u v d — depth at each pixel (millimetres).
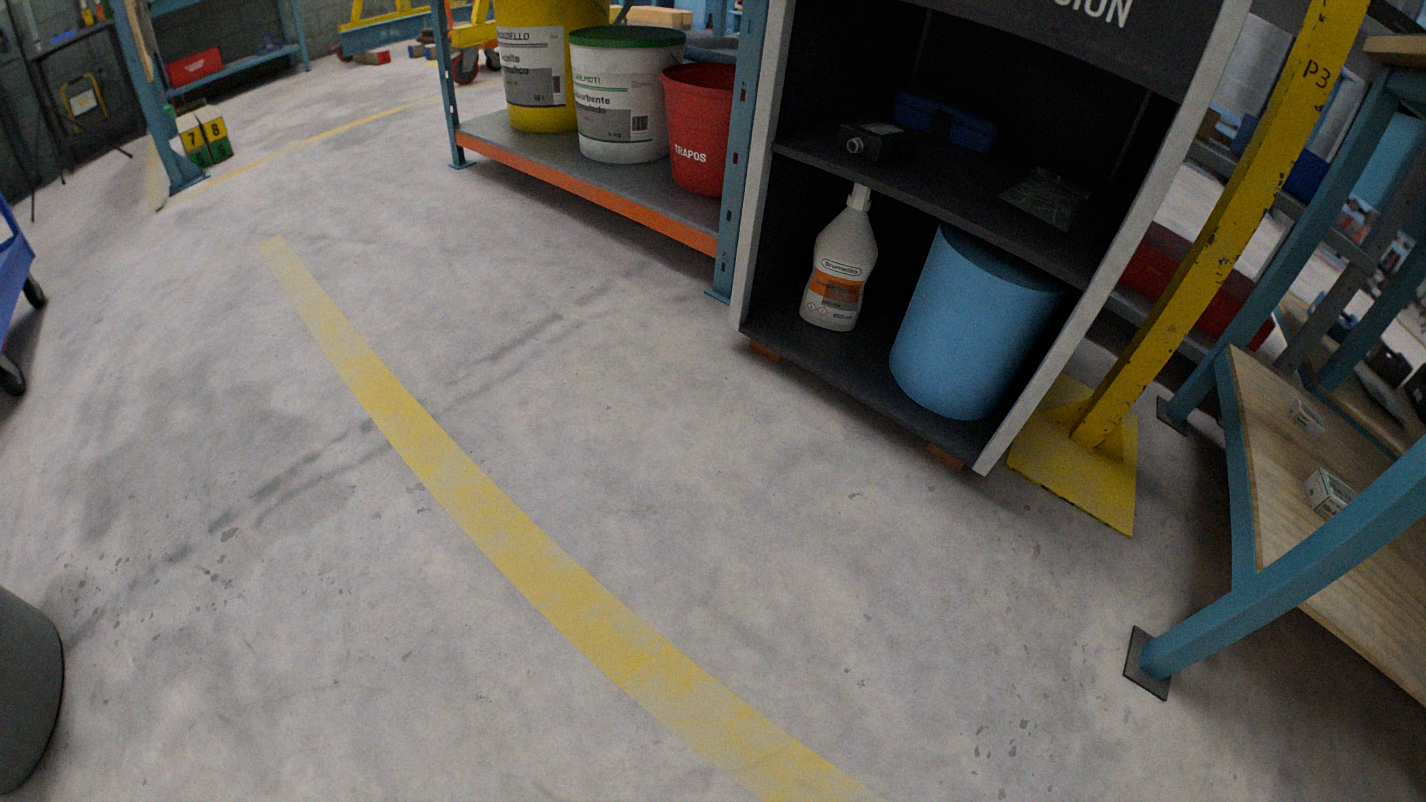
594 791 401
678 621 531
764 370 813
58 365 640
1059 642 531
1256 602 353
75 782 236
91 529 448
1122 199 514
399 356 762
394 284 893
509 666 474
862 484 679
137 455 550
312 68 2637
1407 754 320
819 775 428
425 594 512
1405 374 717
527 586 538
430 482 612
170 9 1593
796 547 606
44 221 1155
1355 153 395
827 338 801
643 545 590
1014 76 736
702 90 783
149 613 406
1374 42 301
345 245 986
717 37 1641
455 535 568
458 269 939
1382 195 586
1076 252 497
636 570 568
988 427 701
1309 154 567
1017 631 542
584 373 773
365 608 487
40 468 479
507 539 574
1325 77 284
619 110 954
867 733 459
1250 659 494
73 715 284
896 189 536
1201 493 712
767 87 542
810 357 766
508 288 906
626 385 764
